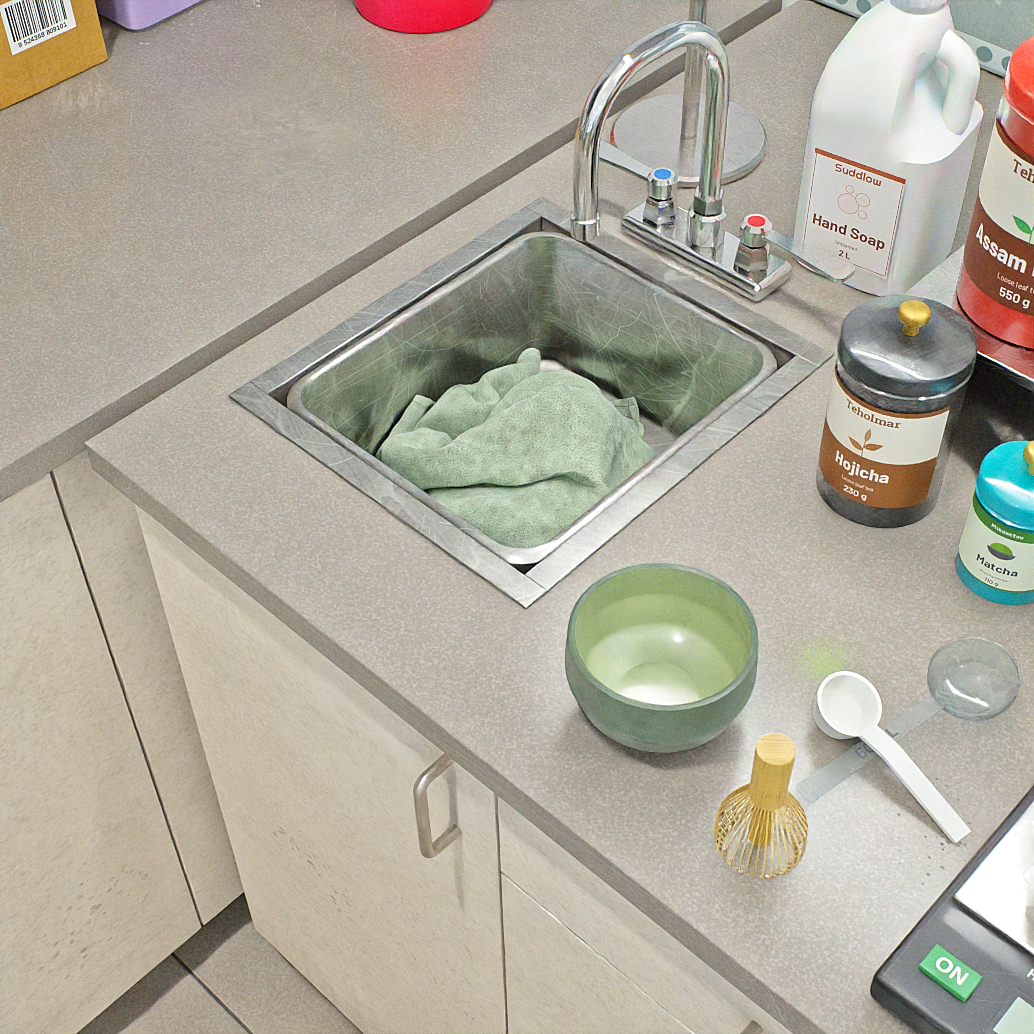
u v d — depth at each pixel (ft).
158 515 3.878
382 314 4.296
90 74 5.212
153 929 5.675
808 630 3.512
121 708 4.875
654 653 3.413
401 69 5.204
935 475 3.638
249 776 4.859
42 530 4.222
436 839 3.809
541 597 3.592
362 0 5.378
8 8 4.879
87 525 4.343
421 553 3.693
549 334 4.816
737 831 3.007
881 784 3.226
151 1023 6.017
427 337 4.413
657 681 3.370
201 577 4.156
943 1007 2.776
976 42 5.100
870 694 3.287
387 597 3.599
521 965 4.054
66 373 4.161
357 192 4.717
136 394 4.133
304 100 5.080
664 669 3.393
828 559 3.659
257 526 3.762
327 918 5.123
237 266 4.473
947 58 3.923
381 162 4.826
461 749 3.333
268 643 4.069
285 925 5.564
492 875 3.845
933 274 3.901
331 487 3.850
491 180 4.813
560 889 3.588
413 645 3.500
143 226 4.614
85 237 4.581
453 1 5.294
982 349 3.700
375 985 5.158
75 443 4.057
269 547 3.714
